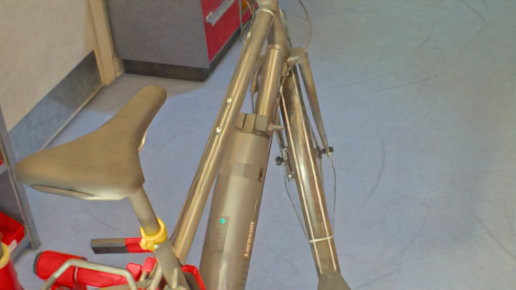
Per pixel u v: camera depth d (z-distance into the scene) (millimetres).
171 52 4468
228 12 4592
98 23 4392
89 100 4470
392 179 3741
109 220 3647
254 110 1743
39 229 3630
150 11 4366
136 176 1076
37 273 1541
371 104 4245
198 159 3967
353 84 4412
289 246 3433
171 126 4211
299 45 4793
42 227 3640
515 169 3736
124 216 3663
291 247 3428
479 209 3534
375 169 3809
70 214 3699
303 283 3256
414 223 3492
